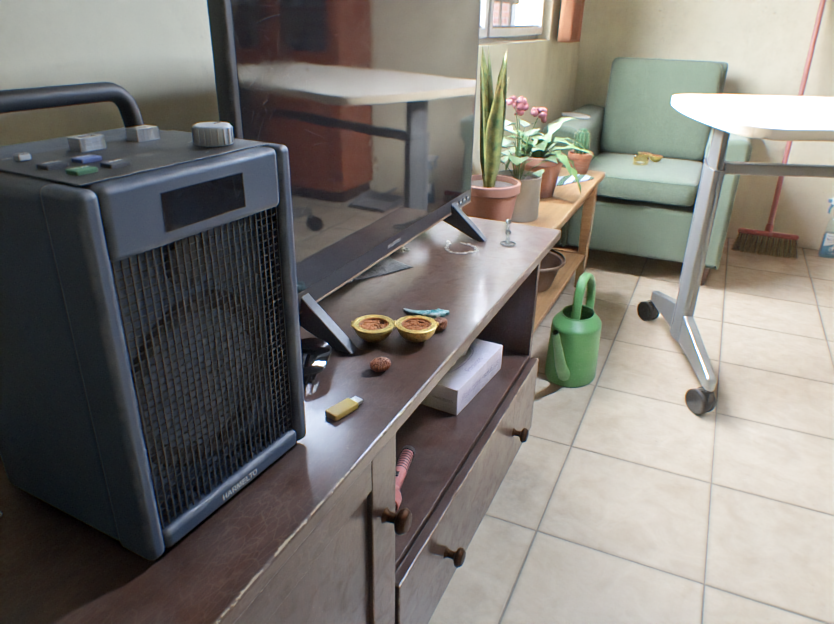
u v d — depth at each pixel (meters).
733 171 1.784
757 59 2.923
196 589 0.495
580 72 3.250
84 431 0.482
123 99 0.557
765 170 1.776
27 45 0.715
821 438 1.695
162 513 0.534
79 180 0.408
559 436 1.680
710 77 2.777
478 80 2.013
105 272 0.413
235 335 0.547
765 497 1.482
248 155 0.506
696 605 1.202
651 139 2.937
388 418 0.709
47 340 0.460
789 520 1.413
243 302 0.546
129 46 0.835
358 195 0.921
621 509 1.434
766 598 1.220
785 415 1.791
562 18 2.623
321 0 0.753
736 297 2.553
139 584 0.498
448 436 1.177
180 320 0.517
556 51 2.816
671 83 2.839
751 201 3.150
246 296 0.546
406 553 0.937
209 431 0.541
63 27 0.749
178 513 0.535
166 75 0.899
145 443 0.484
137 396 0.466
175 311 0.481
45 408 0.498
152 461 0.523
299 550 0.594
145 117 0.880
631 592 1.227
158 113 0.899
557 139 2.098
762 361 2.074
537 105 2.700
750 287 2.652
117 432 0.460
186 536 0.544
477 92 2.025
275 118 0.717
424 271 1.119
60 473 0.526
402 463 1.064
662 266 2.858
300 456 0.646
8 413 0.531
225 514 0.569
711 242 2.522
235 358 0.550
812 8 2.773
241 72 0.653
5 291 0.463
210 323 0.549
